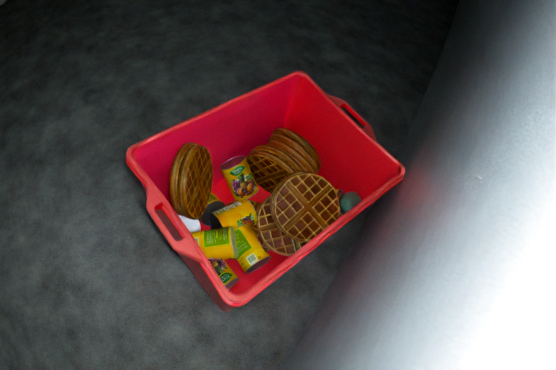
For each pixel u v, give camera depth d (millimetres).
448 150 565
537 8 319
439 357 212
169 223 822
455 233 337
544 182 197
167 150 845
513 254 199
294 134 1022
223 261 917
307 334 812
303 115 1073
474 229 293
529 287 157
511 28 455
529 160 239
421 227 478
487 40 640
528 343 125
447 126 677
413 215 565
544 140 221
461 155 469
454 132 587
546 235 165
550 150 204
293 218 942
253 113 985
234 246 861
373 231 865
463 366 174
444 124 721
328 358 496
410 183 754
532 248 176
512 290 175
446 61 1343
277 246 962
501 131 342
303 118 1079
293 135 1022
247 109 952
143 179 746
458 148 505
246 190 1028
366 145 938
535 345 117
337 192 1027
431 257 368
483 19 810
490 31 642
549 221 169
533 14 337
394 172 910
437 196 485
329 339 576
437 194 491
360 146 954
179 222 695
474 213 314
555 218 162
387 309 402
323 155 1081
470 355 176
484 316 191
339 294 772
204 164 894
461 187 398
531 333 128
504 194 264
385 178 944
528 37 345
